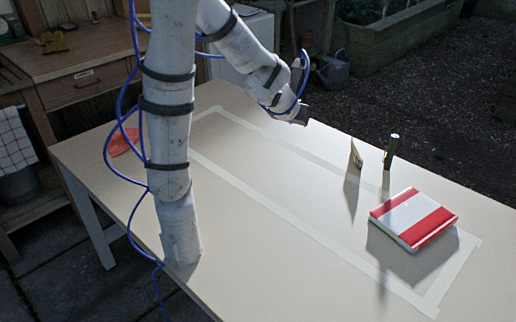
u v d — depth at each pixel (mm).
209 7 647
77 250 1918
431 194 1177
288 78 790
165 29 578
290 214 1107
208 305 871
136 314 1636
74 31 1988
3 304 1675
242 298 886
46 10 1977
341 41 3595
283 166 1292
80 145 1393
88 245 1944
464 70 3728
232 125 1506
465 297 888
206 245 1014
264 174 1257
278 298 886
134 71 647
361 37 3426
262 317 848
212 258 979
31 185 1884
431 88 3414
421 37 4173
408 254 990
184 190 789
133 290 1732
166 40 589
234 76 2340
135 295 1711
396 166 1292
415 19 3842
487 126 2890
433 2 3977
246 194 1177
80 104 2337
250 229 1060
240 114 1576
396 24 3572
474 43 4311
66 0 2025
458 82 3511
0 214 1851
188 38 606
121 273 1807
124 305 1671
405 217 1055
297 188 1200
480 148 2648
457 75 3632
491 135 2790
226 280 926
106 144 714
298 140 1420
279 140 1419
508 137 2767
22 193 1858
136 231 1054
